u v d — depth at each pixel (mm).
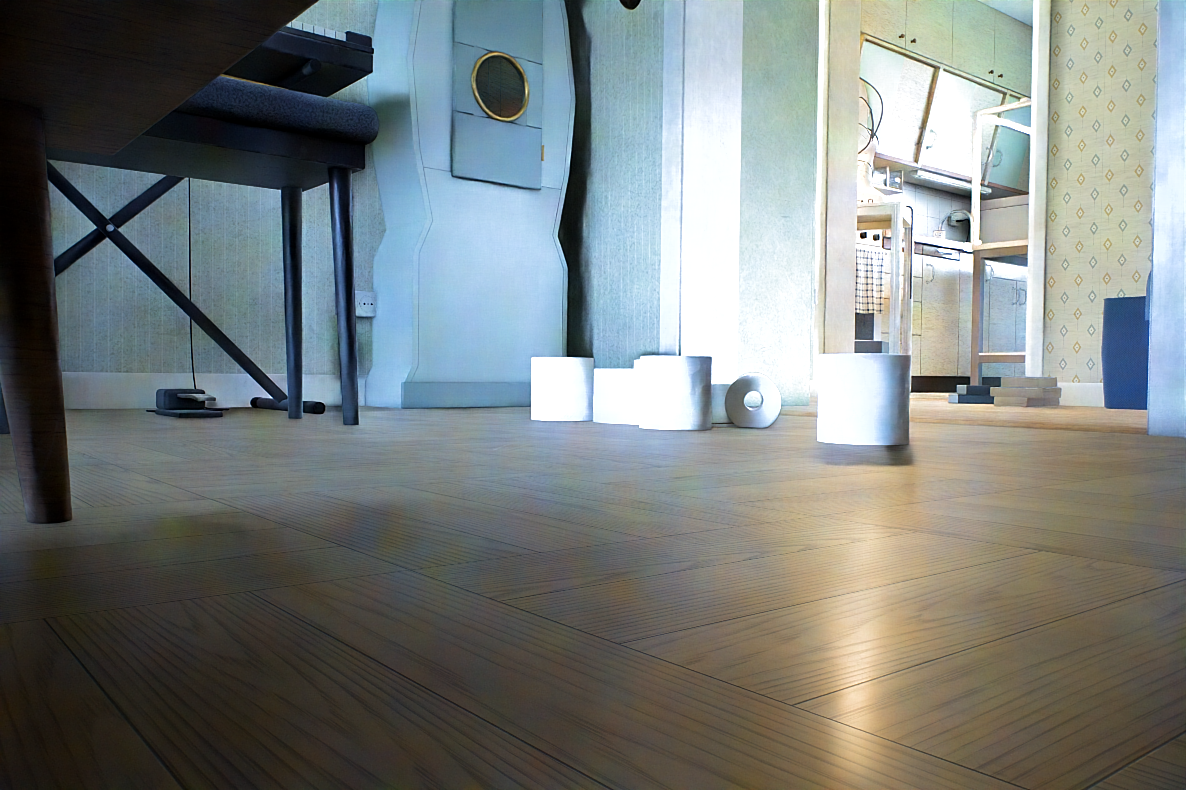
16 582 369
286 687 250
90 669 263
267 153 1384
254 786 190
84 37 361
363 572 395
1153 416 1460
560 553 442
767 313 2645
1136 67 2968
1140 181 2961
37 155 464
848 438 1185
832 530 518
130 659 273
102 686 249
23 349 479
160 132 1292
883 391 1174
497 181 2304
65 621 313
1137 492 711
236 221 2144
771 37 2625
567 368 1683
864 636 306
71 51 377
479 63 2255
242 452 965
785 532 509
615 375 1608
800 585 380
